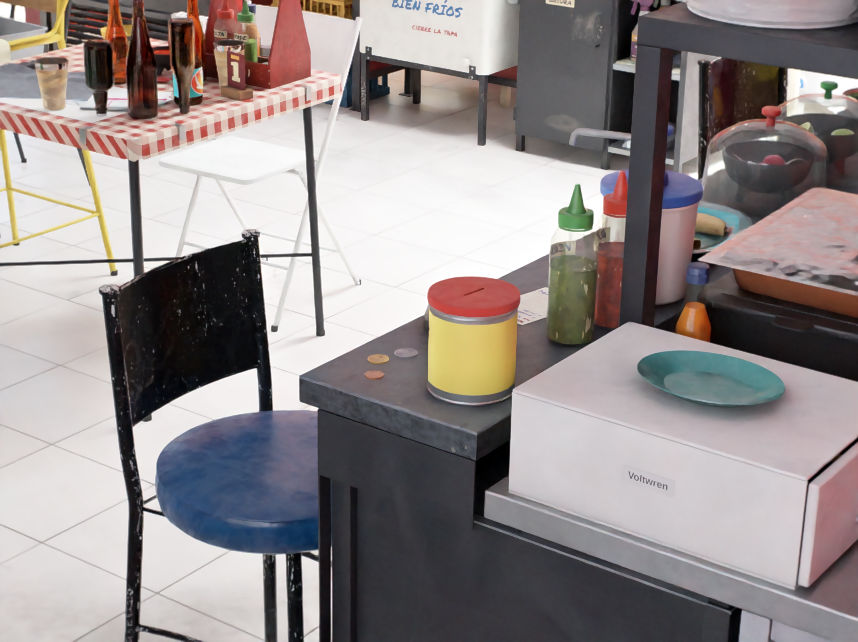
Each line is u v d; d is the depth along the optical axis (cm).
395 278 524.3
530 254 546.8
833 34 184.3
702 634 180.9
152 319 244.5
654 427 174.8
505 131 681.7
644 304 202.8
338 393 197.3
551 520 184.0
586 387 183.8
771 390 181.1
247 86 441.9
